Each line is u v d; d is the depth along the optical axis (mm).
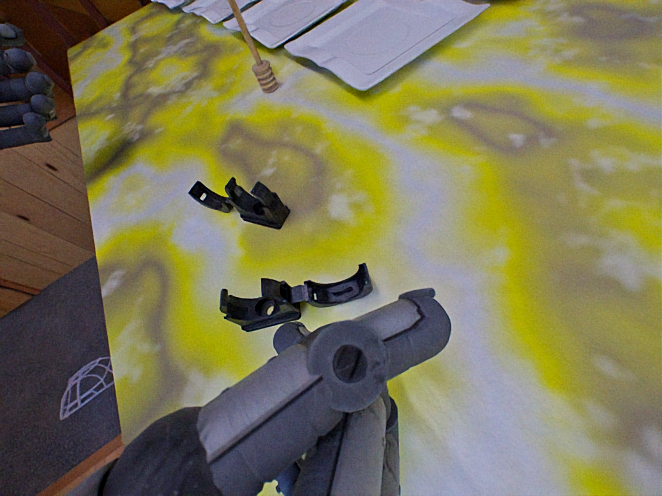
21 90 238
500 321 135
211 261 200
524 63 222
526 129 189
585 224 148
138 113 351
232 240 205
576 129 179
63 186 1149
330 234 186
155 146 300
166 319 184
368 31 296
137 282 207
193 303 186
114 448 912
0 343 1279
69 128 1037
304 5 374
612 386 114
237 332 167
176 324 181
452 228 166
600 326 125
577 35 223
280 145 247
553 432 111
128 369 173
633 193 150
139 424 154
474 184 178
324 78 285
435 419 123
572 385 117
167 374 165
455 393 126
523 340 129
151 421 153
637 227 141
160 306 191
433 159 196
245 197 200
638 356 116
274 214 187
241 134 271
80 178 1163
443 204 176
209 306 181
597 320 126
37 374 1140
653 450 102
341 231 185
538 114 193
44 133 243
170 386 161
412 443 120
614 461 103
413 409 126
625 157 162
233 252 199
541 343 127
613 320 125
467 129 202
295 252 186
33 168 1057
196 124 302
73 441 961
